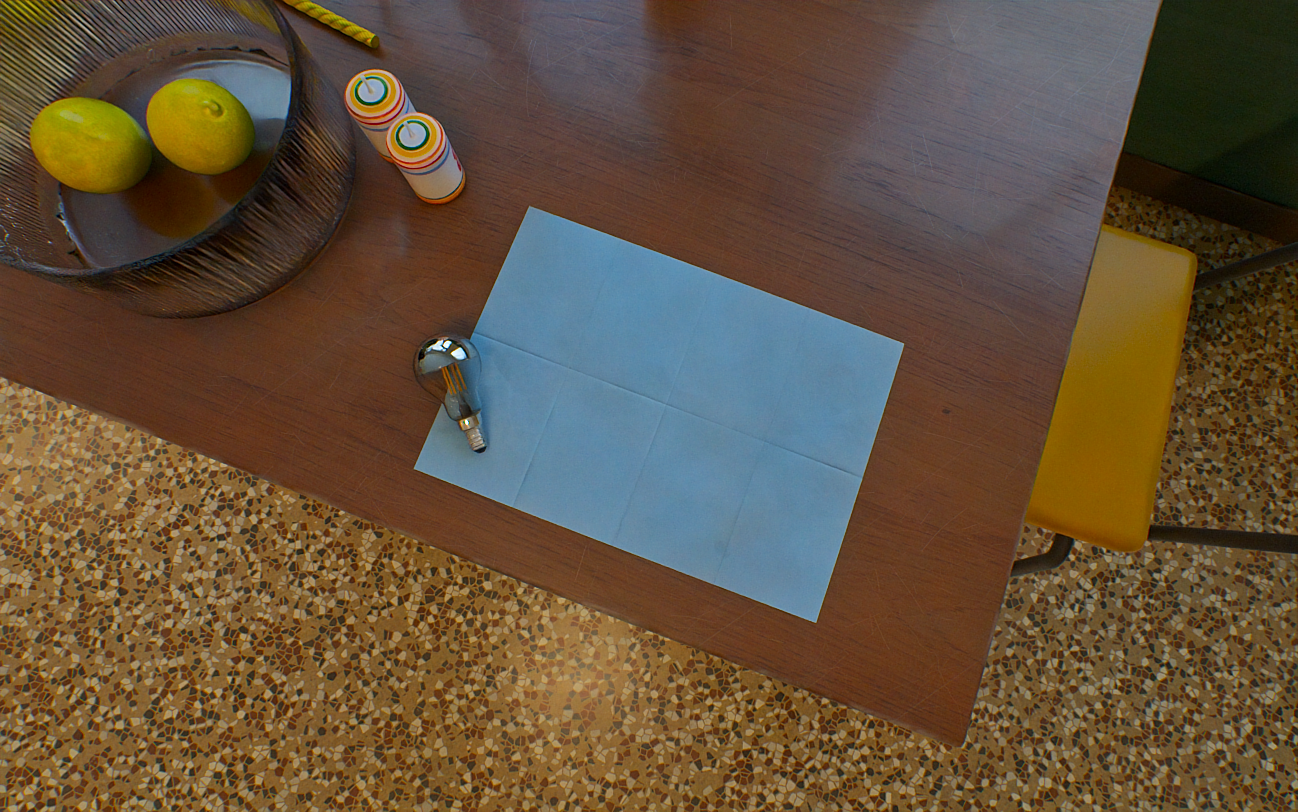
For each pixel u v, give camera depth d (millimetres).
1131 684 1154
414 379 458
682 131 496
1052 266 485
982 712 1139
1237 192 1228
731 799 1105
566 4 513
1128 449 751
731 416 459
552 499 446
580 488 448
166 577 1143
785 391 463
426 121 428
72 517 1157
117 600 1135
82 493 1164
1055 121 506
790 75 507
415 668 1128
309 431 450
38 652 1117
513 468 449
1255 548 639
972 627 438
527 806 1095
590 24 510
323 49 500
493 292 470
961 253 485
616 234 480
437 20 507
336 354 459
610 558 440
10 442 1177
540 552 440
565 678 1132
